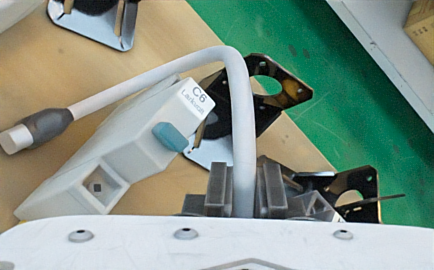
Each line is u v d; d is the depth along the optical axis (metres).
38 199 0.235
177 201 0.308
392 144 2.105
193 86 0.248
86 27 0.309
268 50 1.817
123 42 0.323
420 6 2.155
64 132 0.278
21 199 0.251
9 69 0.272
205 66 0.365
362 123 2.023
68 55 0.298
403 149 2.144
